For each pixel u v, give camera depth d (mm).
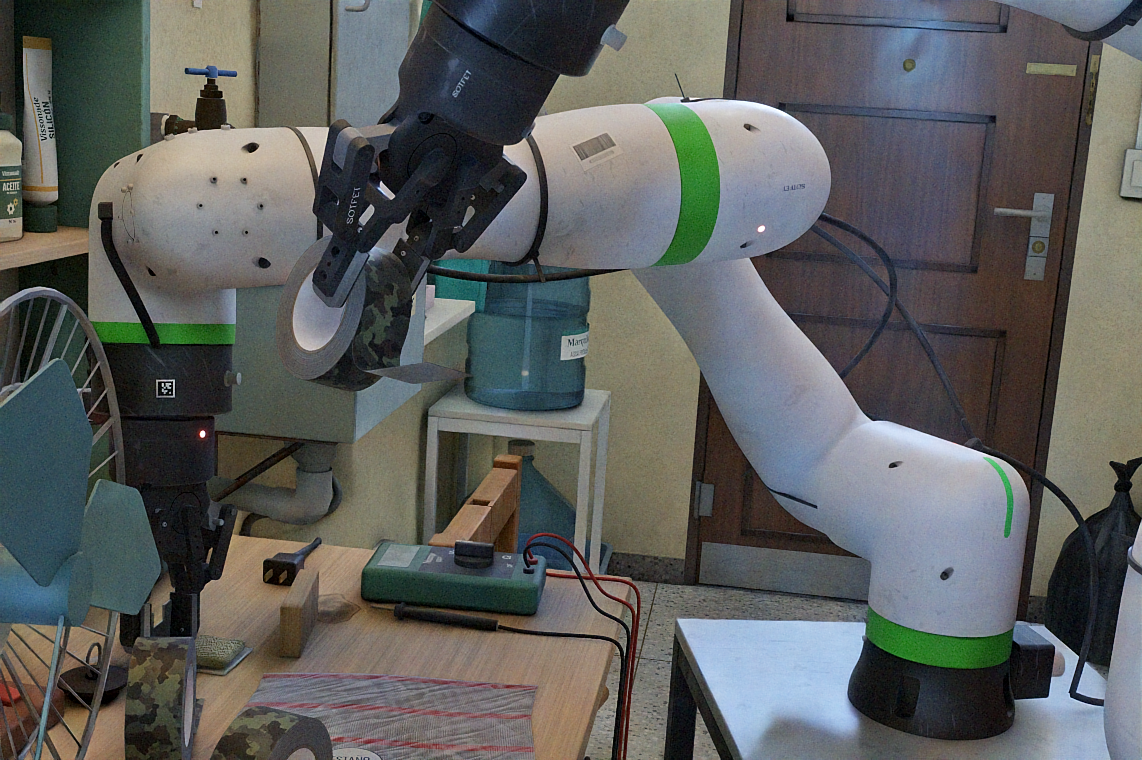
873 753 1243
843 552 3812
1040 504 3711
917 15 3524
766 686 1372
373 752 865
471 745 937
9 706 904
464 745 937
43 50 1210
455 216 776
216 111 1482
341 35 1860
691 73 3627
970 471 1260
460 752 927
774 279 3698
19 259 1091
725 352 1338
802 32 3570
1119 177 3530
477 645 1109
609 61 3650
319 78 1861
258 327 1486
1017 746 1275
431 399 3079
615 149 1004
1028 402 3667
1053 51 3495
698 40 3609
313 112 1871
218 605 1157
